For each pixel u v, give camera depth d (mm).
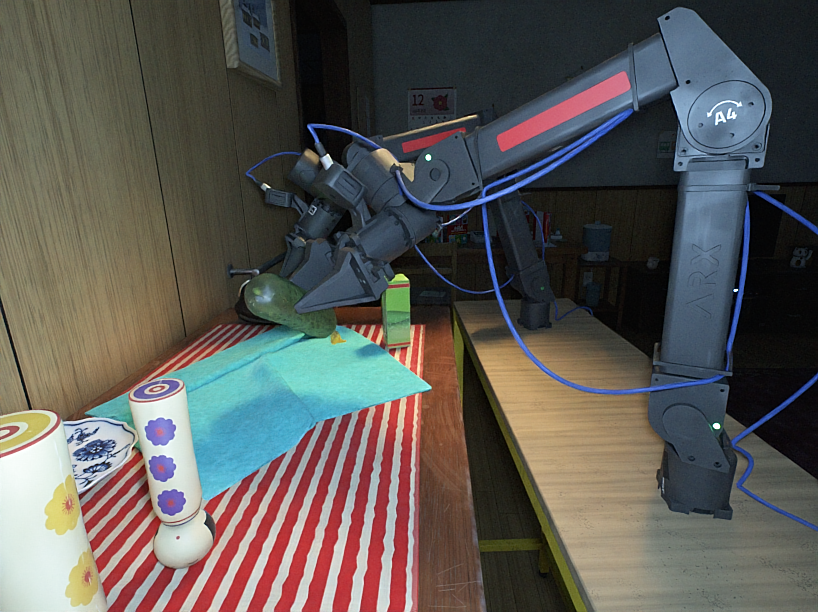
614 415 615
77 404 566
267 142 1223
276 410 505
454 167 471
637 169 3511
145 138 703
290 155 1421
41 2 517
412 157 780
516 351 837
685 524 426
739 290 421
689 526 424
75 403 563
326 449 451
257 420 499
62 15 546
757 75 3280
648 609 345
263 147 1194
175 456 289
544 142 423
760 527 421
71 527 197
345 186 473
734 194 360
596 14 3238
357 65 2709
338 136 2443
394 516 362
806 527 419
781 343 3152
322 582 305
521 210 864
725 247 372
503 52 3343
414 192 494
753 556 390
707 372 396
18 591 184
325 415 510
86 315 582
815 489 468
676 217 388
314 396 554
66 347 550
